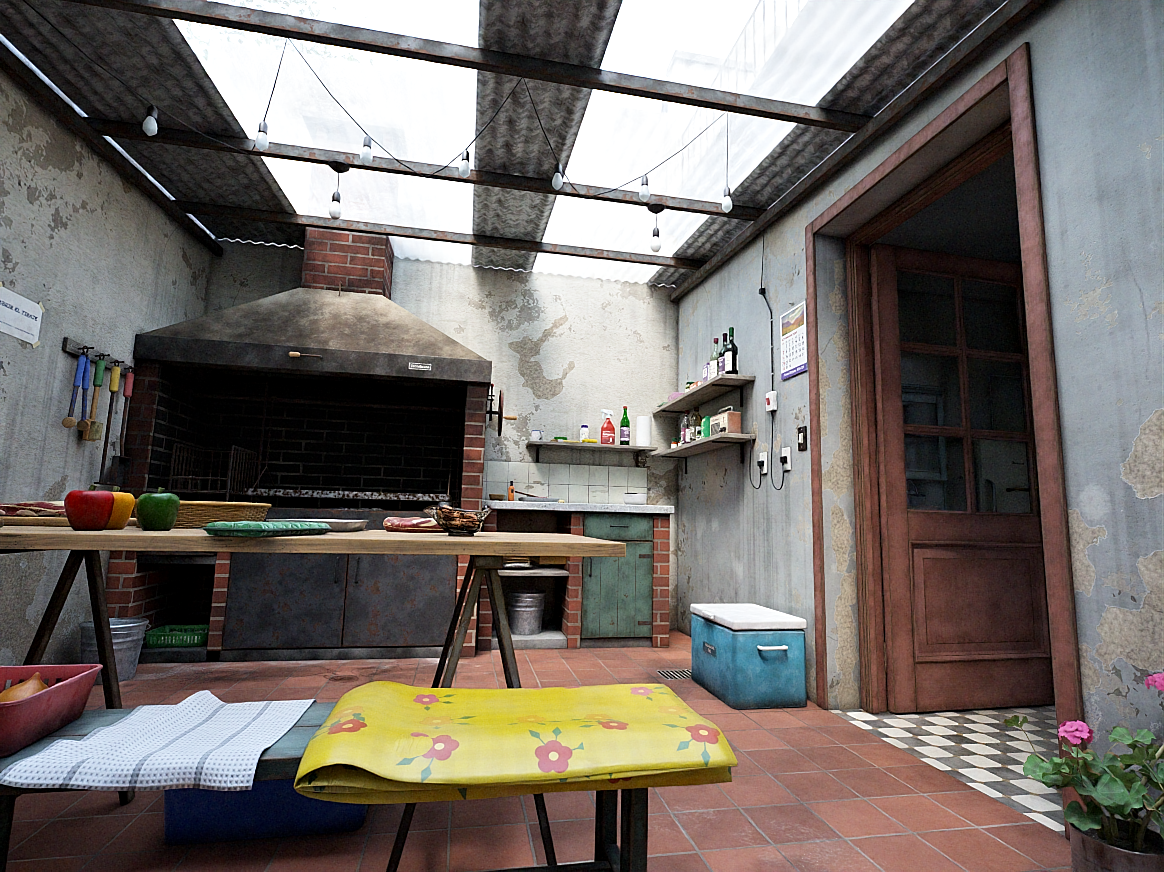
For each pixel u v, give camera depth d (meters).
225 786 0.824
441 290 4.459
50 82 2.539
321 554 3.362
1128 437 1.496
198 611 3.815
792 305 3.103
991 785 1.902
